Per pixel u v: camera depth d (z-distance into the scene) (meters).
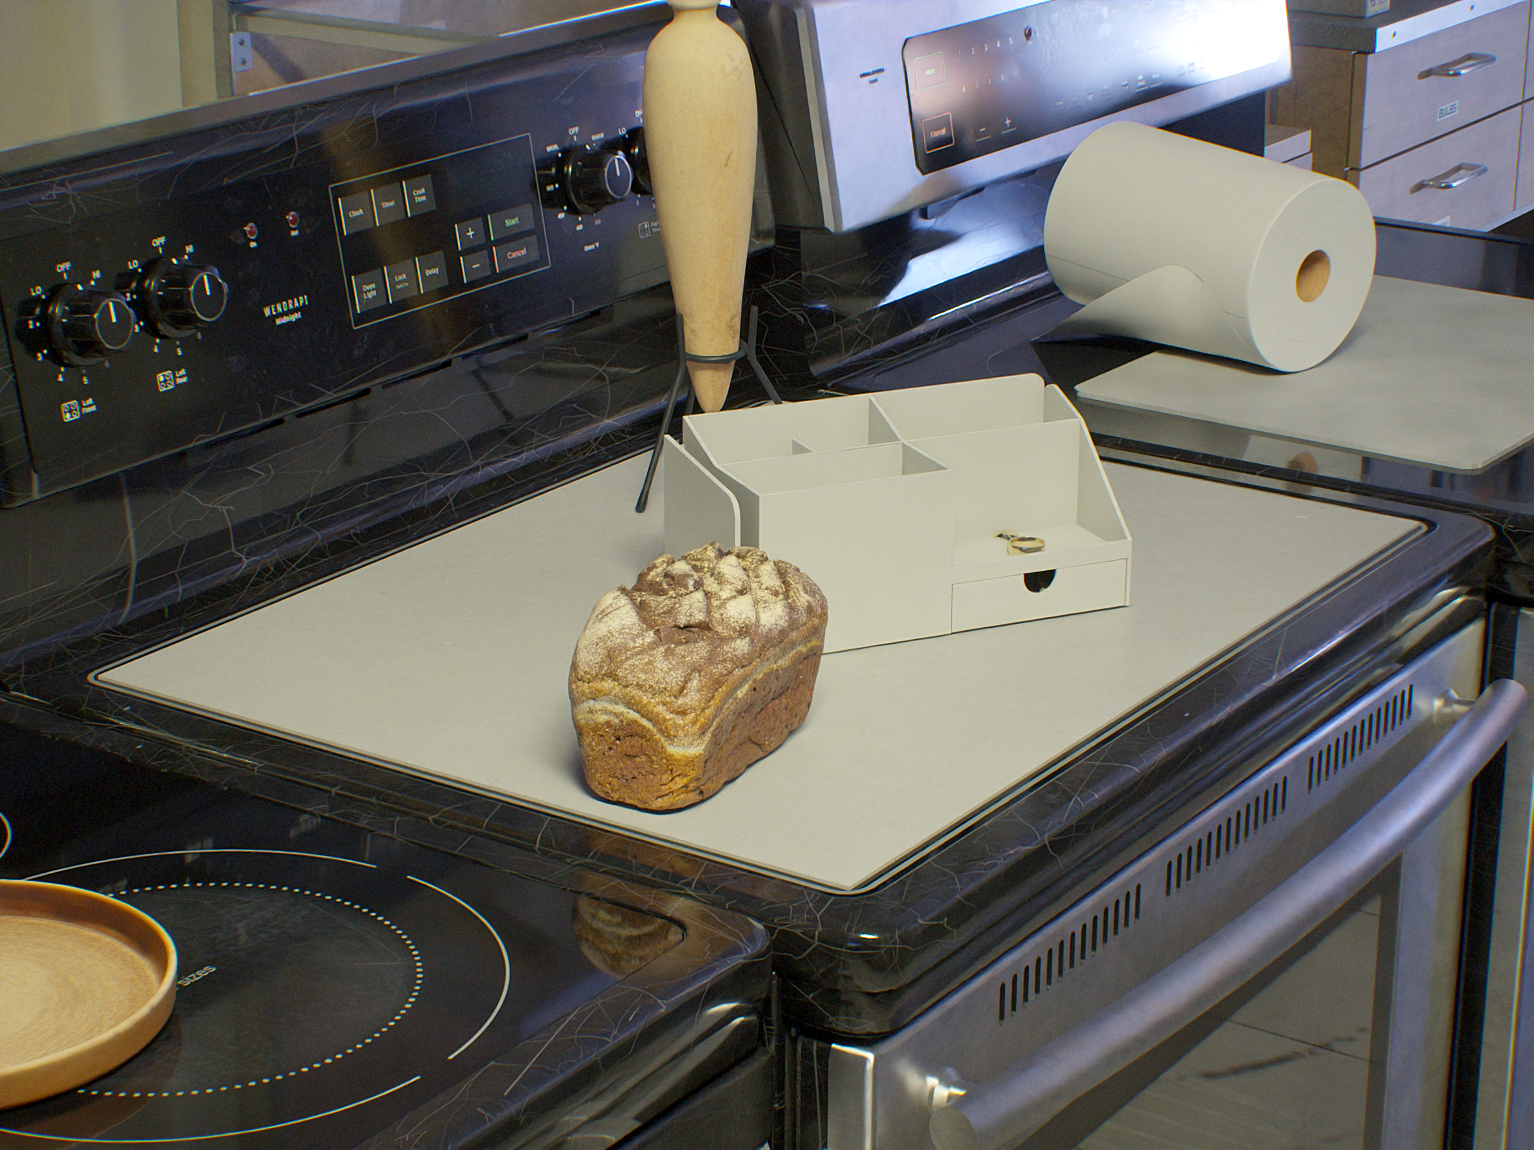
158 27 2.866
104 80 2.837
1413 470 2.187
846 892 1.542
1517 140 4.463
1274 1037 2.192
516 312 2.098
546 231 2.122
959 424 1.955
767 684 1.655
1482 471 2.185
